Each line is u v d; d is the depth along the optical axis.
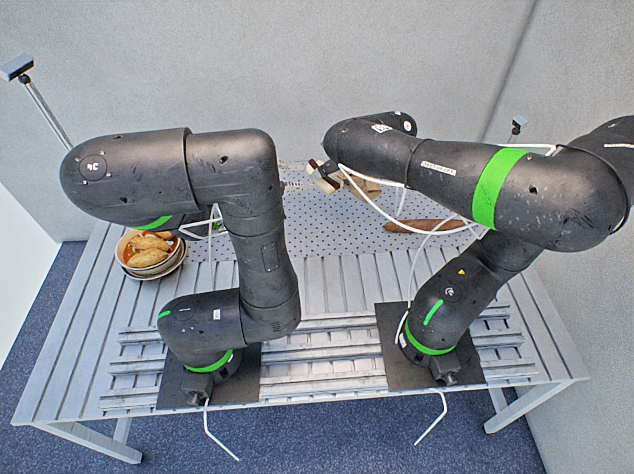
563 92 1.261
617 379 1.099
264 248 0.625
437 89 1.627
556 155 0.524
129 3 1.290
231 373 0.937
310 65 1.505
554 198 0.465
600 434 1.178
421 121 1.748
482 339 1.013
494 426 1.468
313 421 1.593
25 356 1.773
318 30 1.403
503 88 1.636
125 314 1.105
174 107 1.604
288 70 1.514
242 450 1.523
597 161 0.478
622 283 1.063
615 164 0.477
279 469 1.481
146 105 1.588
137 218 0.530
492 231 0.826
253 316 0.768
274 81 1.546
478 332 1.026
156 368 0.964
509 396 1.658
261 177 0.523
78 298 1.139
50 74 1.458
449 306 0.790
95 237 1.293
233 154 0.503
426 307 0.805
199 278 1.186
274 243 0.633
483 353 1.029
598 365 1.171
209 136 0.515
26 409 0.936
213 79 1.521
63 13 1.299
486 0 1.364
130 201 0.494
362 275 1.193
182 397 0.911
